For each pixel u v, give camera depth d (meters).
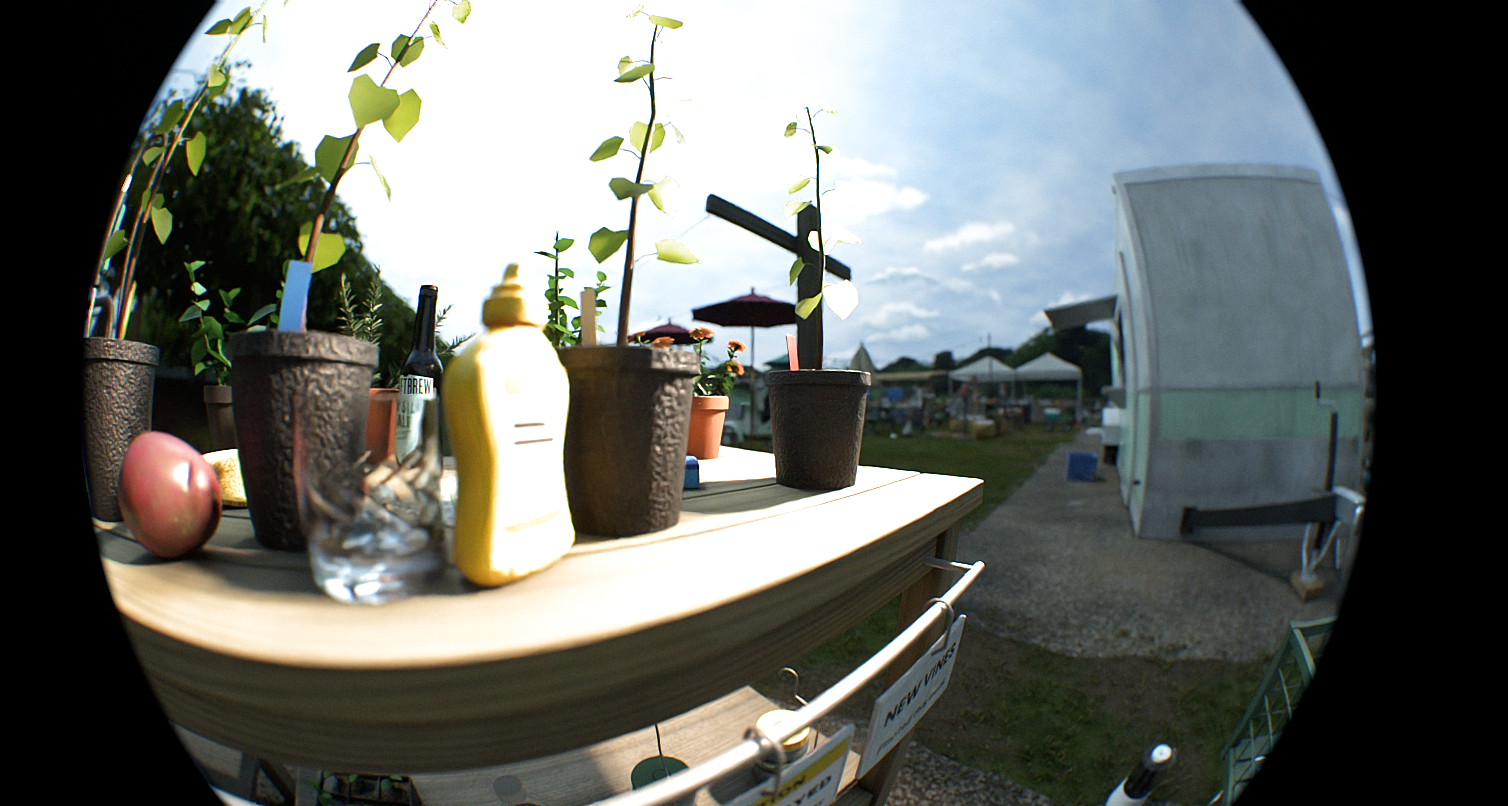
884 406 10.549
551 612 0.144
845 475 0.414
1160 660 0.508
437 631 0.110
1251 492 0.749
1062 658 0.770
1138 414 1.922
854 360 11.196
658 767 0.371
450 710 0.092
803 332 1.839
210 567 0.058
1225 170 0.686
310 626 0.076
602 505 0.249
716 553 0.230
